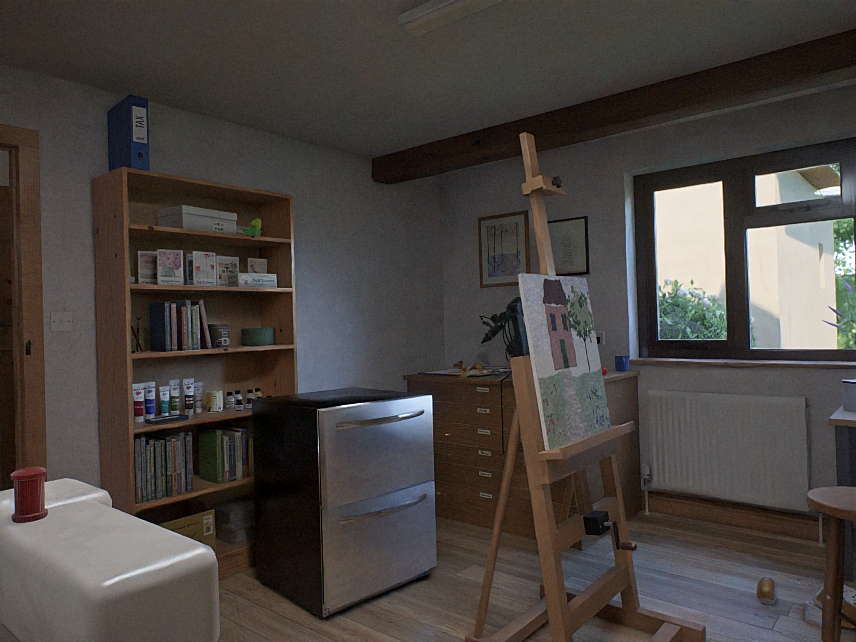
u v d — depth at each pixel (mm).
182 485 2817
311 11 2213
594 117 3199
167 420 2782
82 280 2788
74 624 441
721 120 3493
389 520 2671
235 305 3354
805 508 3154
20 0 2083
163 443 2756
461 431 3644
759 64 2701
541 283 2198
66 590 455
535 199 2311
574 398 2235
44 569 487
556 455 1970
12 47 2426
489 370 3950
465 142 3724
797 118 3253
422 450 2814
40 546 520
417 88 2979
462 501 3646
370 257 4201
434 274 4727
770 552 3072
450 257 4752
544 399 2074
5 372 3280
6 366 3285
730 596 2612
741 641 2254
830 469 3179
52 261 2696
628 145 3840
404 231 4476
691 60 2742
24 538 543
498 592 2713
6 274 3296
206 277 2987
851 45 2483
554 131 3343
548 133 3366
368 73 2781
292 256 3295
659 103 2984
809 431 3237
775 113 3319
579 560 3041
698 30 2451
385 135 3719
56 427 2690
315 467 2514
